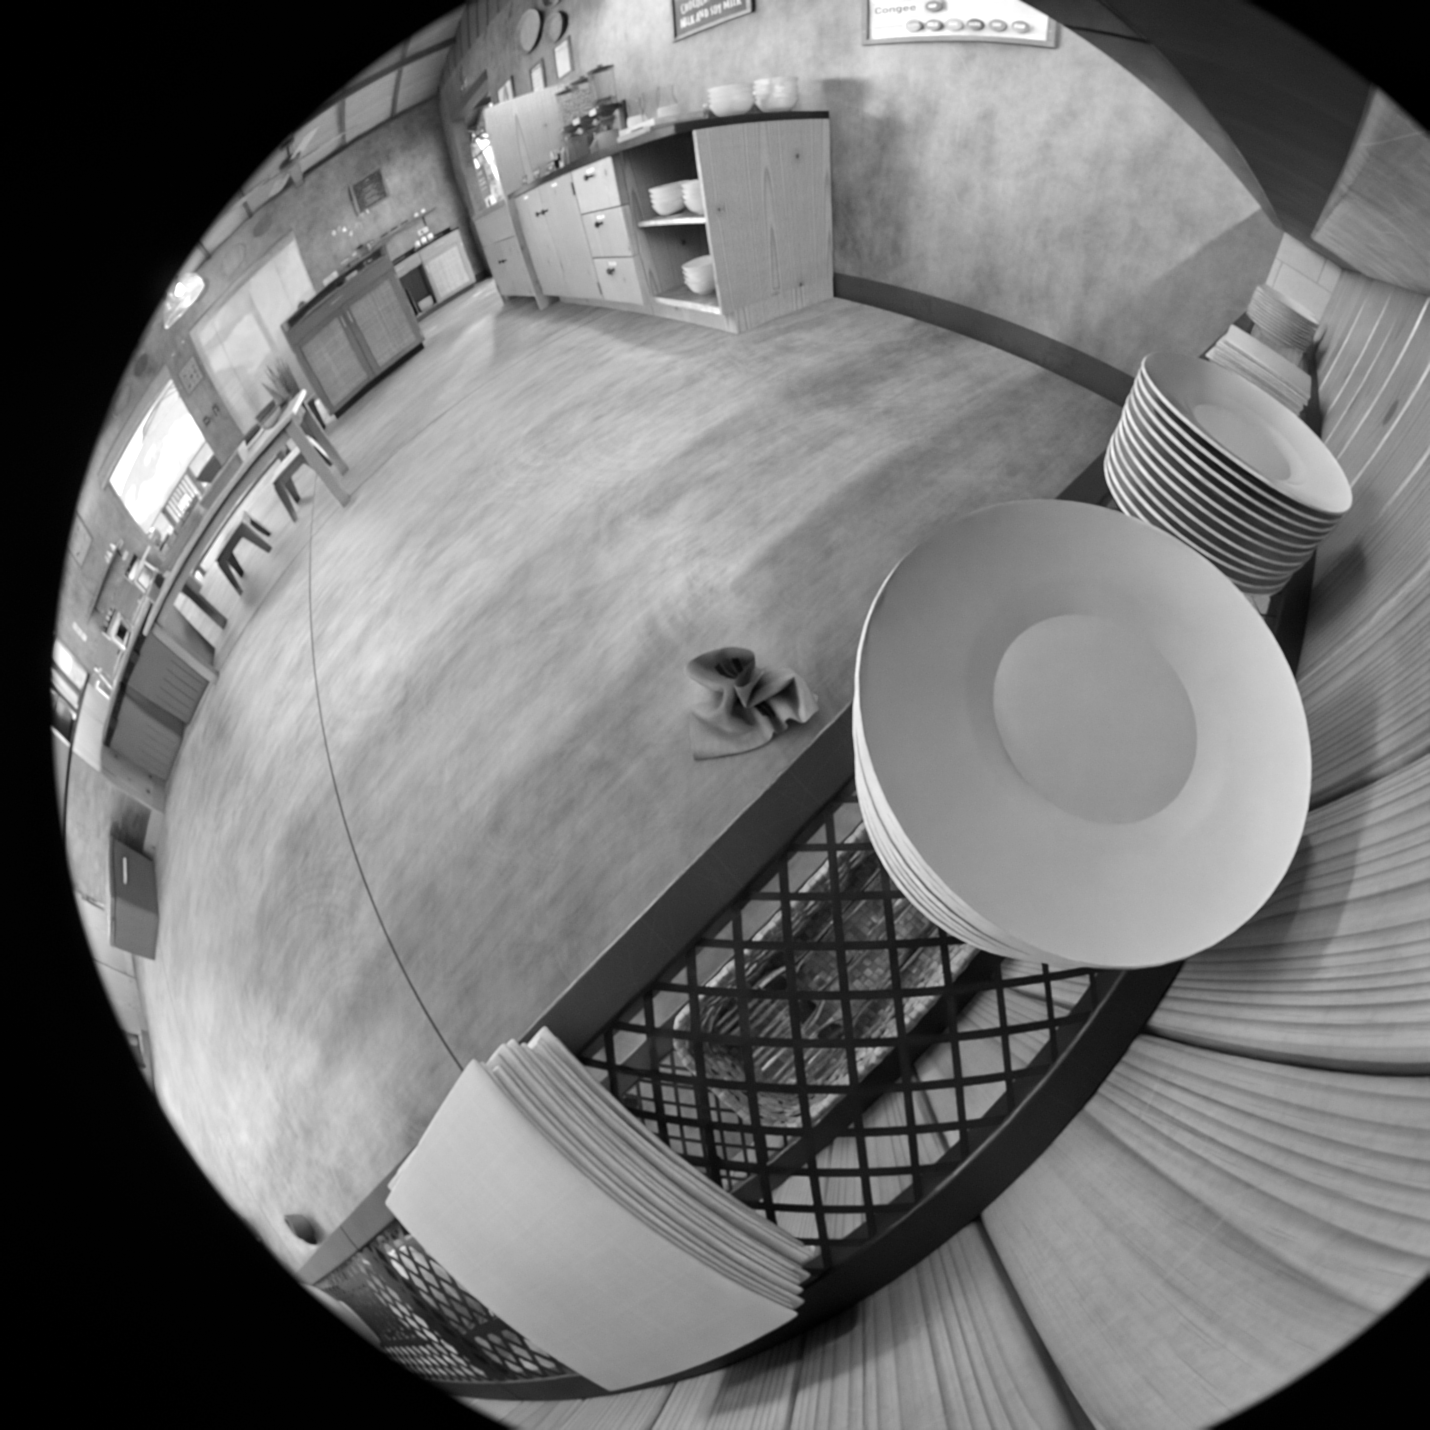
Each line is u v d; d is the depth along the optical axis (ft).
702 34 1.664
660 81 2.573
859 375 4.151
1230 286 2.333
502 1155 0.252
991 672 0.414
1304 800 0.317
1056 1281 0.186
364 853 2.156
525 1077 0.325
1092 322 3.577
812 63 2.079
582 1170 0.269
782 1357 0.208
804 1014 1.104
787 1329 0.255
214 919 1.527
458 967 1.937
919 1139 0.657
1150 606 0.431
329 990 1.670
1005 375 4.237
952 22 1.135
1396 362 0.511
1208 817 0.340
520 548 3.227
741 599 2.947
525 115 2.445
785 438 3.669
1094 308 3.438
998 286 3.884
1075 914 0.300
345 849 2.148
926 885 0.360
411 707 2.633
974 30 1.176
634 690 2.683
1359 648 0.474
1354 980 0.213
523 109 2.287
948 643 0.402
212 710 2.596
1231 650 0.399
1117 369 3.809
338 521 3.805
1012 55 1.365
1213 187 1.650
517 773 2.454
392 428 4.788
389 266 4.308
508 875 2.198
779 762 2.507
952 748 0.362
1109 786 0.373
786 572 3.035
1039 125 2.025
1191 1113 0.268
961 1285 0.246
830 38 1.668
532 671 2.744
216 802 2.094
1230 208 1.718
